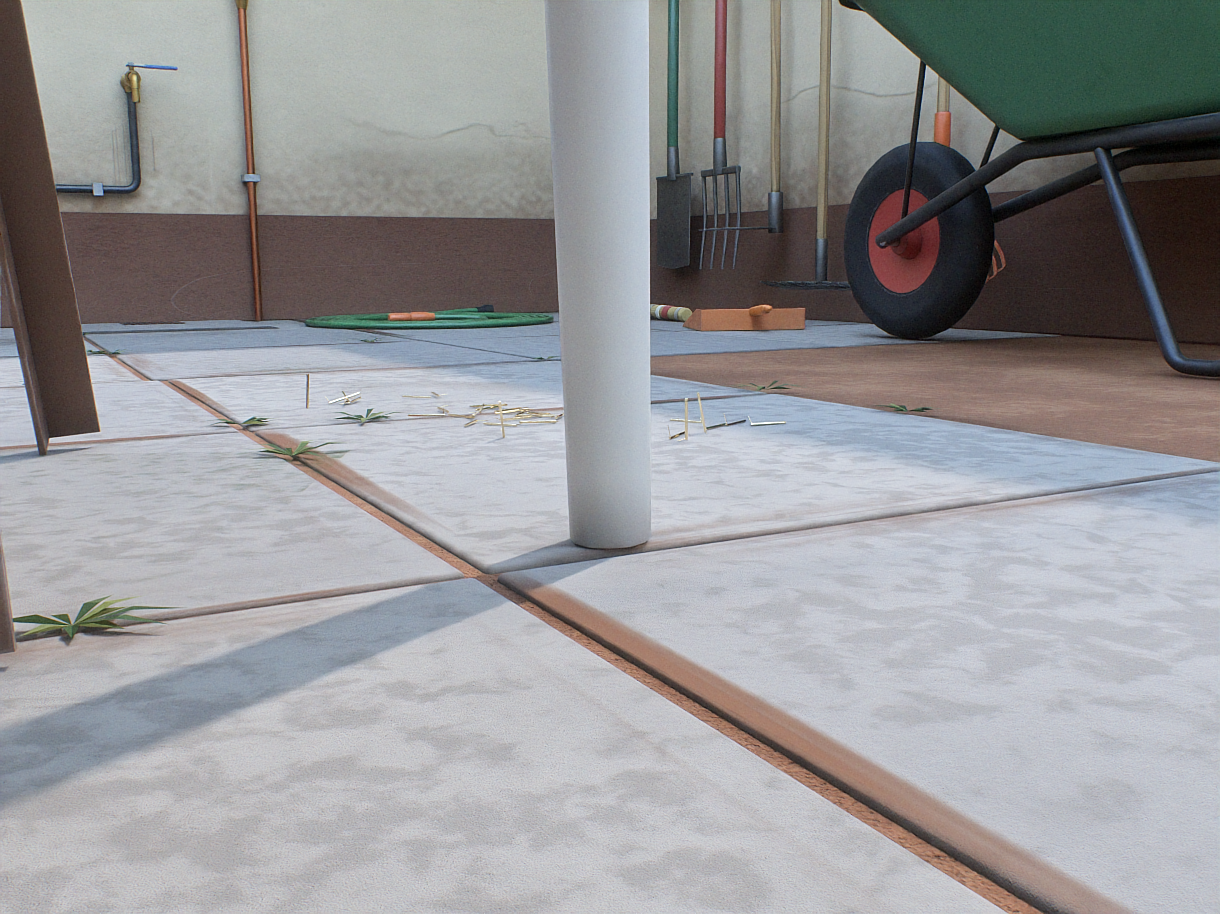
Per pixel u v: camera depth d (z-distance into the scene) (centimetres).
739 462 86.6
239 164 324.7
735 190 338.5
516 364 175.9
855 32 287.5
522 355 193.3
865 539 61.7
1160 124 156.1
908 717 37.4
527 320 290.4
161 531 65.4
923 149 216.7
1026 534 62.6
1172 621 47.2
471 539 62.7
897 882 27.5
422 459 89.0
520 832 30.1
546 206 370.8
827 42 285.9
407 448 94.5
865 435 99.8
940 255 214.5
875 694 39.5
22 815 31.2
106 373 166.1
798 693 39.6
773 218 312.9
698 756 34.6
